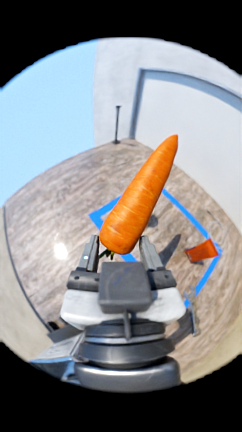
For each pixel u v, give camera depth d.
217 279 0.421
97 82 0.727
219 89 0.161
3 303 0.473
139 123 0.792
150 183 0.150
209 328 0.269
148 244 0.150
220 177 0.565
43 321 0.244
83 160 0.728
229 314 0.291
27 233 0.438
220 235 0.553
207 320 0.302
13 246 0.385
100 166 0.705
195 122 0.464
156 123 0.682
